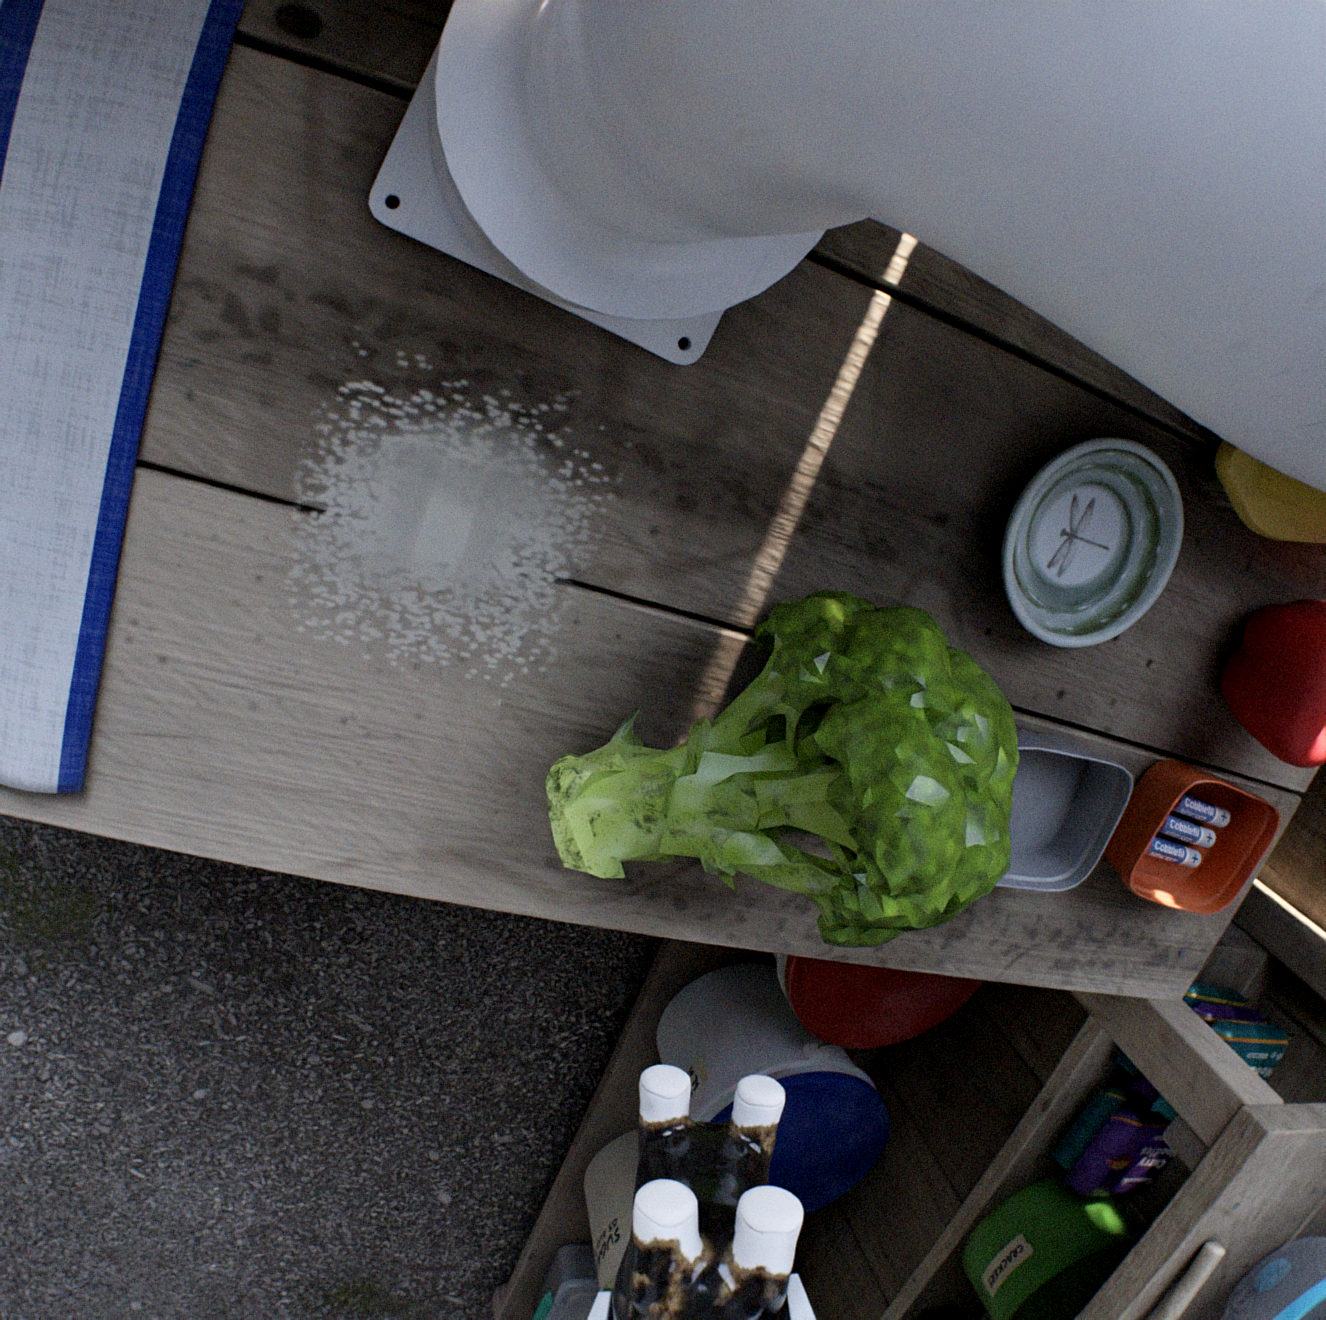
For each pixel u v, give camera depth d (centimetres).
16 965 128.3
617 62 14.1
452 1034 150.8
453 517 36.4
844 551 41.0
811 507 39.9
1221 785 52.0
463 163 25.3
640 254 27.1
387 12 29.3
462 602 37.9
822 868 35.3
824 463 39.3
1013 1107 133.2
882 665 31.6
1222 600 47.3
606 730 41.6
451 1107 156.8
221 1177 151.7
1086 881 52.5
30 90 27.2
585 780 36.7
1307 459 13.9
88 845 124.4
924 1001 122.1
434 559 36.9
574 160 21.2
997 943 52.6
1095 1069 98.1
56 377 30.9
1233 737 51.3
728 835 36.5
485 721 40.1
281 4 28.4
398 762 39.9
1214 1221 56.9
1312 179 9.5
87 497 32.7
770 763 36.0
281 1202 156.9
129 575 34.4
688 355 35.7
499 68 24.4
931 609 43.2
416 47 30.0
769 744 36.4
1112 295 11.7
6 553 32.6
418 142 30.7
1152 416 42.3
